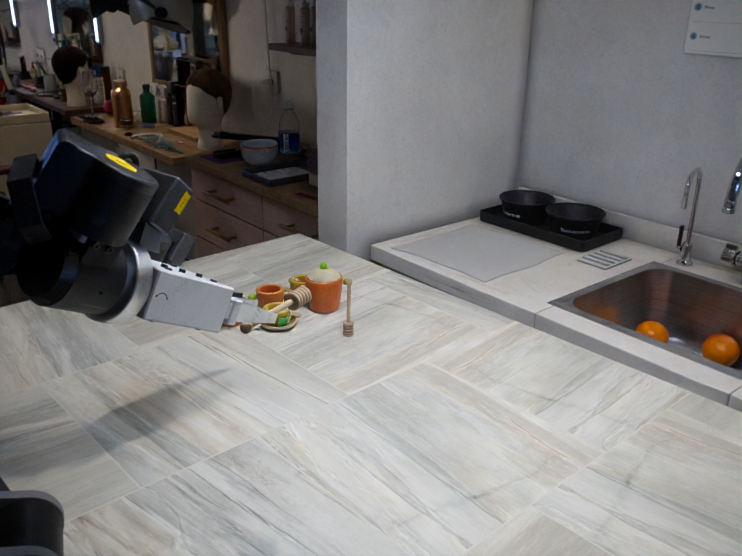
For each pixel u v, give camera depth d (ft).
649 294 5.807
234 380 3.943
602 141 6.455
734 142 5.595
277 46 8.718
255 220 8.246
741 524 2.964
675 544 2.850
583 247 6.062
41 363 4.085
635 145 6.223
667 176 6.066
